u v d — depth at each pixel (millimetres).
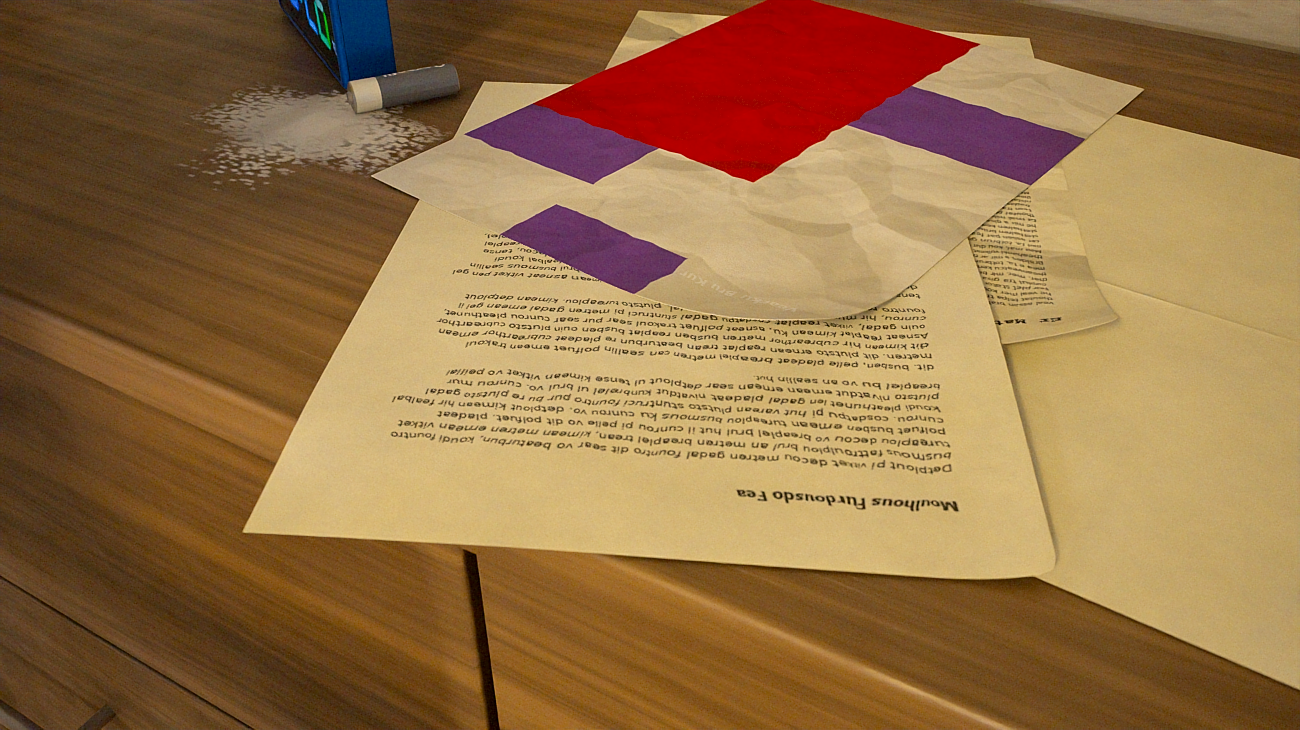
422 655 379
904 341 352
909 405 327
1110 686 248
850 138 472
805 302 365
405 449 311
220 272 388
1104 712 243
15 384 434
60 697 641
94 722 592
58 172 450
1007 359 348
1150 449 313
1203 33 606
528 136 475
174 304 372
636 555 279
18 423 453
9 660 656
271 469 363
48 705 665
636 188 434
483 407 326
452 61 547
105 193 435
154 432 393
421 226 413
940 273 383
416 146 470
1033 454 311
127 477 425
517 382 336
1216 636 259
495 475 303
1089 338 357
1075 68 546
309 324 363
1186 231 414
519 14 602
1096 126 487
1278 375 342
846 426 320
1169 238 409
